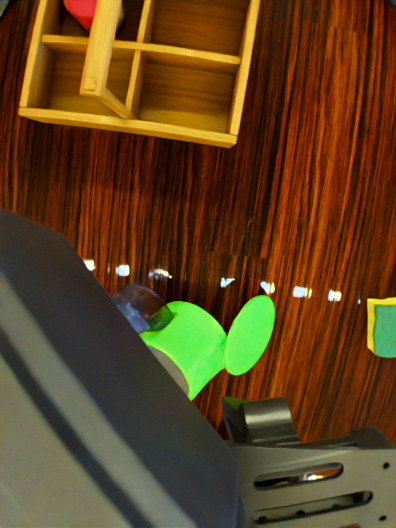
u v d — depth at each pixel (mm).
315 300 501
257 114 458
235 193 476
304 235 485
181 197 478
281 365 518
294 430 172
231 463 56
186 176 473
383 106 454
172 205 479
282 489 142
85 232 486
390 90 450
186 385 413
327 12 433
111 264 493
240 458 141
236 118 393
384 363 518
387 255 489
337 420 534
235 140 397
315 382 523
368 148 464
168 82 444
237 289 499
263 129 462
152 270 495
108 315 58
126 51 400
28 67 383
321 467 156
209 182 474
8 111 458
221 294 500
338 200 477
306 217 481
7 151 467
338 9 431
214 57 389
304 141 464
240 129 462
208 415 532
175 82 444
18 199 479
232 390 525
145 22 383
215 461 51
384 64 444
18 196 478
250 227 484
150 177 473
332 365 518
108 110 451
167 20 430
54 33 413
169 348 408
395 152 465
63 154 468
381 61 443
